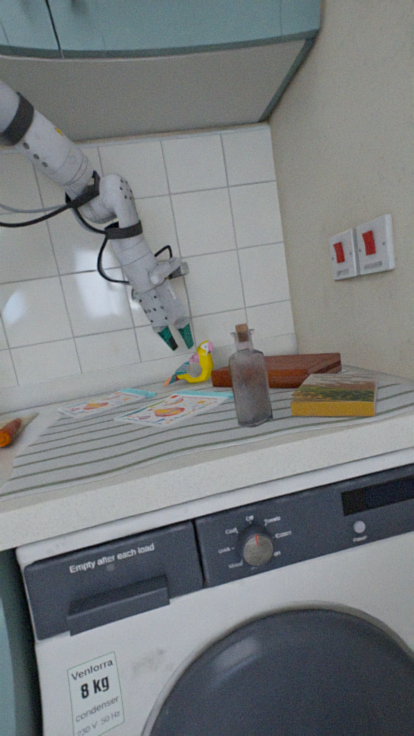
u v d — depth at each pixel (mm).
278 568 554
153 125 950
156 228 1011
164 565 522
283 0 727
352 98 693
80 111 841
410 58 574
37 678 535
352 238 740
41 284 980
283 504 542
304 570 565
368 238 680
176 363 1048
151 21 693
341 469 553
